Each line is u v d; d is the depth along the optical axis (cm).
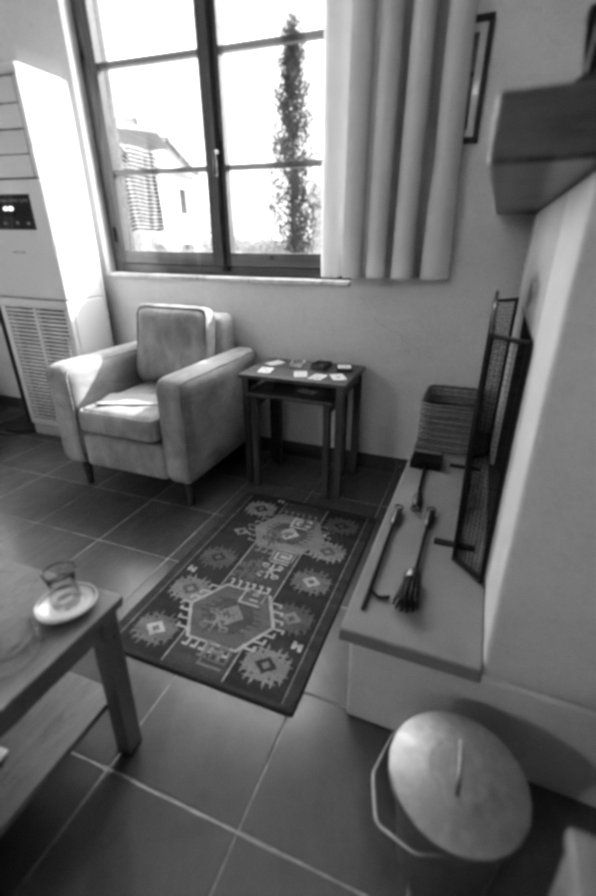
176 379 177.6
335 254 195.1
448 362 206.5
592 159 55.0
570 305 64.7
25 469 238.0
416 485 161.2
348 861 89.1
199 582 158.7
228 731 111.5
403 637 99.6
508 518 89.1
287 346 232.3
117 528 189.3
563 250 76.3
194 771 103.5
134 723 105.8
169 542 180.4
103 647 93.3
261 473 221.2
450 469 172.6
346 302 212.9
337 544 178.5
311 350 228.3
